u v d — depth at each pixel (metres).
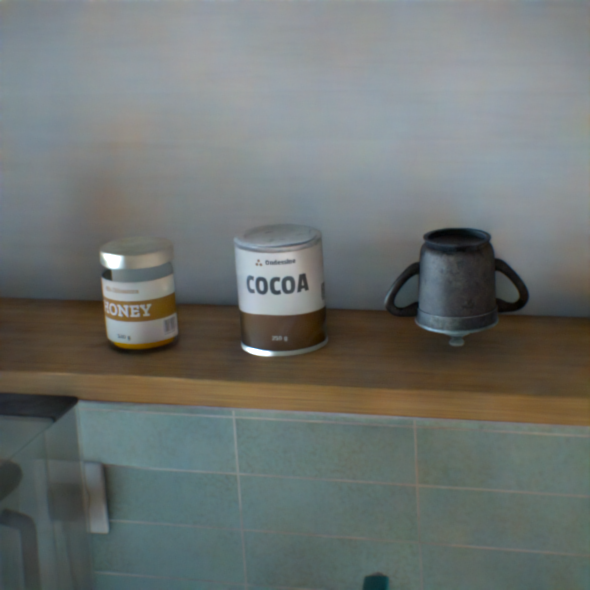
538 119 1.703
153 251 1.687
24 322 1.833
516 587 1.848
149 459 1.933
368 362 1.647
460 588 1.868
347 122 1.760
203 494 1.926
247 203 1.818
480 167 1.734
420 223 1.769
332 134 1.769
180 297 1.872
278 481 1.894
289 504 1.898
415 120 1.739
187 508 1.937
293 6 1.741
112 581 1.993
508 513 1.826
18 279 1.923
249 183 1.810
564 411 1.534
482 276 1.628
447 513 1.846
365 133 1.758
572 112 1.691
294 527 1.905
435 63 1.716
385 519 1.870
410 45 1.718
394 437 1.838
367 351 1.678
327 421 1.856
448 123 1.730
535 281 1.752
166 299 1.704
